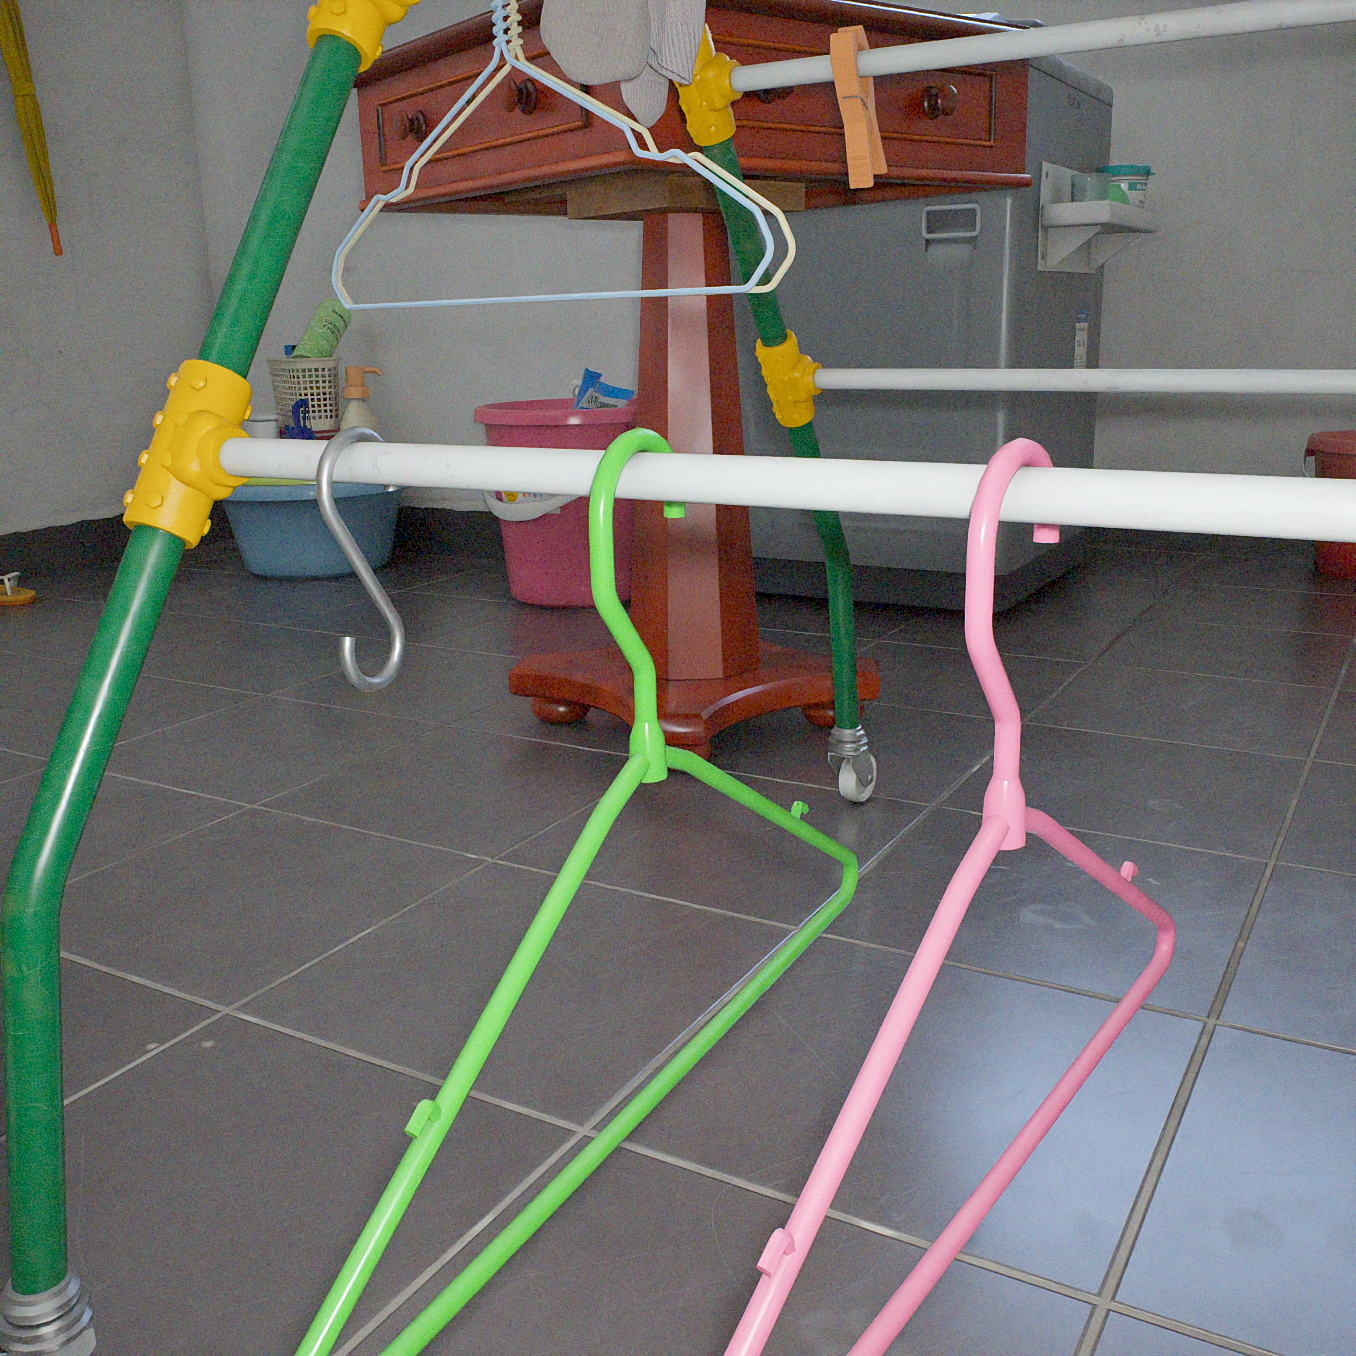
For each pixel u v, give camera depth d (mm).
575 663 1563
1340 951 976
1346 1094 799
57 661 1930
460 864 1175
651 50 807
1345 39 2276
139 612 544
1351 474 2212
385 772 1419
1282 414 2468
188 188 2797
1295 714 1537
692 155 677
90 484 2678
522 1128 789
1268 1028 875
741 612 1489
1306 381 871
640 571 1486
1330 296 2382
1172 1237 681
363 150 1445
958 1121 785
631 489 445
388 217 2595
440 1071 851
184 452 546
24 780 1422
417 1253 685
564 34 729
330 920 1071
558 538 2138
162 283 2770
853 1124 347
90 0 2553
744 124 1135
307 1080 845
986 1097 808
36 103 2438
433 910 1084
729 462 426
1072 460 2249
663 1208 715
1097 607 2104
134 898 1121
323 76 596
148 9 2664
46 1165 537
